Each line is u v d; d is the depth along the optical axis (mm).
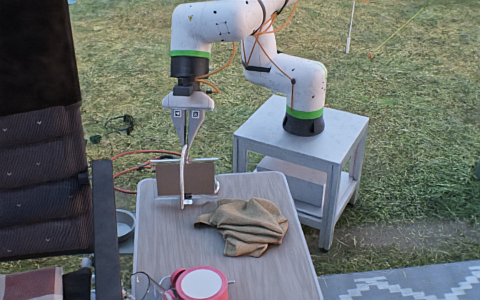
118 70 3388
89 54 3598
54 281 1276
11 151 1278
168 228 1415
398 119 2880
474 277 1943
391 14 4287
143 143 2693
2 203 1305
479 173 2443
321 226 2004
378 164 2556
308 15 4250
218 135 2752
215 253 1340
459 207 2290
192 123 1442
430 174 2465
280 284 1256
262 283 1258
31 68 1182
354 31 3978
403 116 2930
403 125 2852
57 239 1352
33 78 1194
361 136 2059
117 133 2770
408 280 1936
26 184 1308
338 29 3977
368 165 2539
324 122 2021
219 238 1385
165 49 3651
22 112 1244
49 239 1348
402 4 4514
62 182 1321
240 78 3297
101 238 1133
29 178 1298
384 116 2935
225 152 2632
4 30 1125
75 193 1329
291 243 1371
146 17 4191
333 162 1847
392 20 4170
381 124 2848
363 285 1918
